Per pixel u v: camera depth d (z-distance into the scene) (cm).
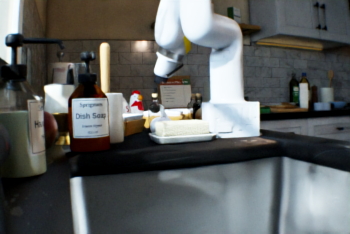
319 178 50.9
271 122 165.2
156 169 52.5
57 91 69.0
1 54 65.2
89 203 49.3
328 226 47.9
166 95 198.9
